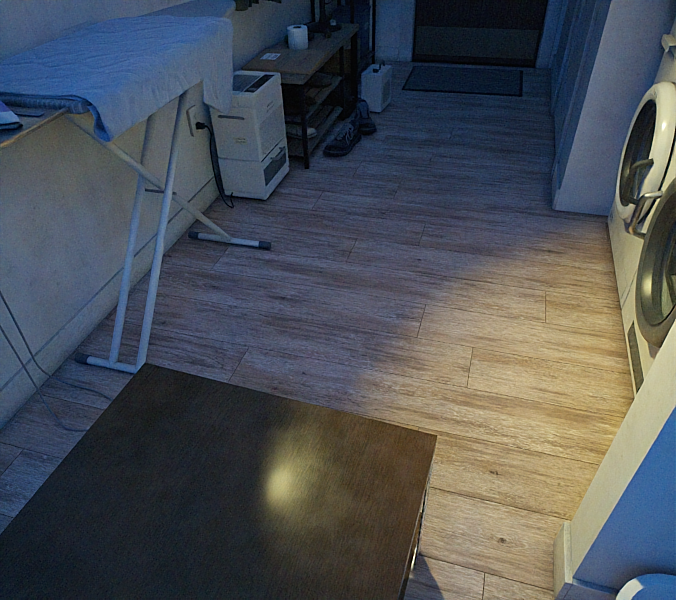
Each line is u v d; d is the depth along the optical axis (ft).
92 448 3.169
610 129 6.873
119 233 6.353
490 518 4.251
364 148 9.596
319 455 3.078
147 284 6.748
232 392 3.462
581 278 6.536
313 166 9.117
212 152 8.125
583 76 7.214
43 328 5.456
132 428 3.270
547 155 9.128
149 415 3.342
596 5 6.825
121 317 5.568
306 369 5.545
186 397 3.443
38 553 2.697
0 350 4.992
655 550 3.133
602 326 5.880
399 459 3.039
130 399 3.447
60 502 2.908
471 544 4.098
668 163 5.312
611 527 3.112
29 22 4.707
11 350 5.114
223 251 7.253
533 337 5.787
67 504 2.898
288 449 3.116
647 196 4.770
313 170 9.002
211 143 8.052
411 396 5.224
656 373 2.704
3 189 4.736
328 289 6.544
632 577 3.379
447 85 11.900
